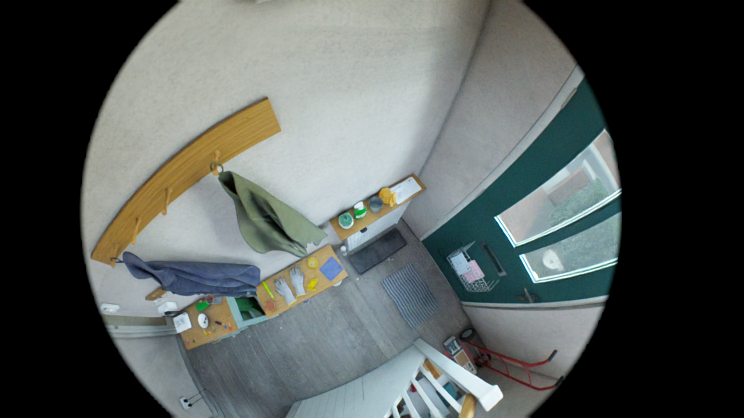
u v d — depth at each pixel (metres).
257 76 0.271
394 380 1.025
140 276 0.323
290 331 1.557
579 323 0.319
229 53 0.199
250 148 0.410
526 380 0.623
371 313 1.634
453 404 0.492
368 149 0.711
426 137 0.882
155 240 0.384
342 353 1.467
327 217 1.050
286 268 1.398
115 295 0.327
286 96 0.350
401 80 0.470
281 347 1.479
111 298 0.309
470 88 0.581
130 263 0.277
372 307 1.659
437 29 0.326
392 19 0.272
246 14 0.153
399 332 1.540
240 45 0.198
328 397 1.145
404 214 1.904
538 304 0.649
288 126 0.425
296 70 0.307
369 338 1.528
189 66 0.168
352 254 1.883
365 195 1.089
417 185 1.177
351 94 0.440
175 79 0.167
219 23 0.140
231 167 0.416
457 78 0.564
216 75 0.217
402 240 1.926
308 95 0.379
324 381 1.333
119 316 0.667
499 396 0.369
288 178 0.595
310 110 0.420
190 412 0.679
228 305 0.962
